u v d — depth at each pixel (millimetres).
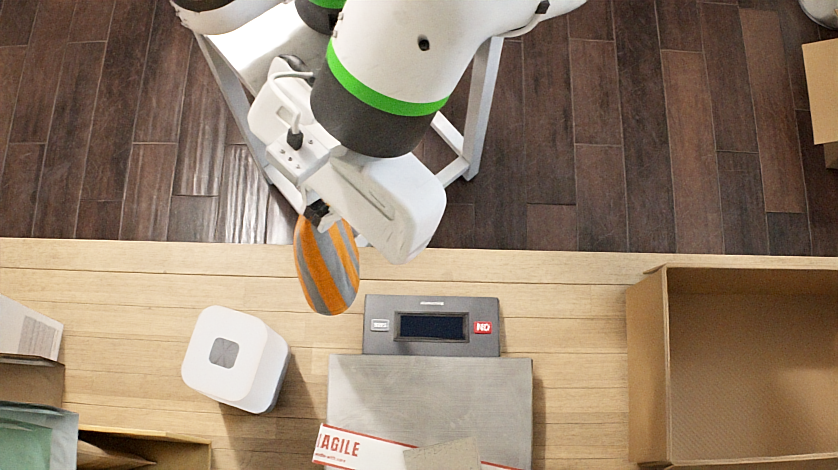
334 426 993
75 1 2219
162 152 2092
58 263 1085
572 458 1024
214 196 2060
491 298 1062
